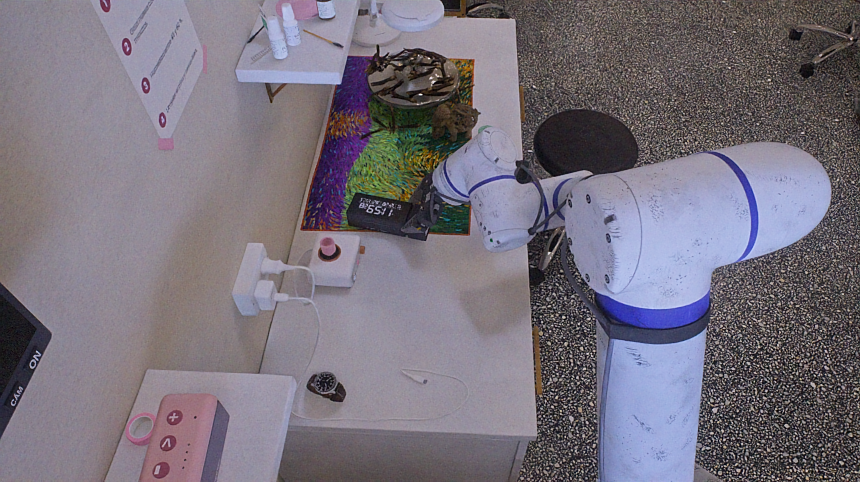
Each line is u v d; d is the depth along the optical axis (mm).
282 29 1096
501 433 1117
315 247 1327
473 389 1172
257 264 1085
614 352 653
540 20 3337
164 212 799
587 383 1994
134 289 732
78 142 616
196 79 879
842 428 1895
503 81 1773
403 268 1353
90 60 631
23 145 539
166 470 617
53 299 586
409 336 1245
